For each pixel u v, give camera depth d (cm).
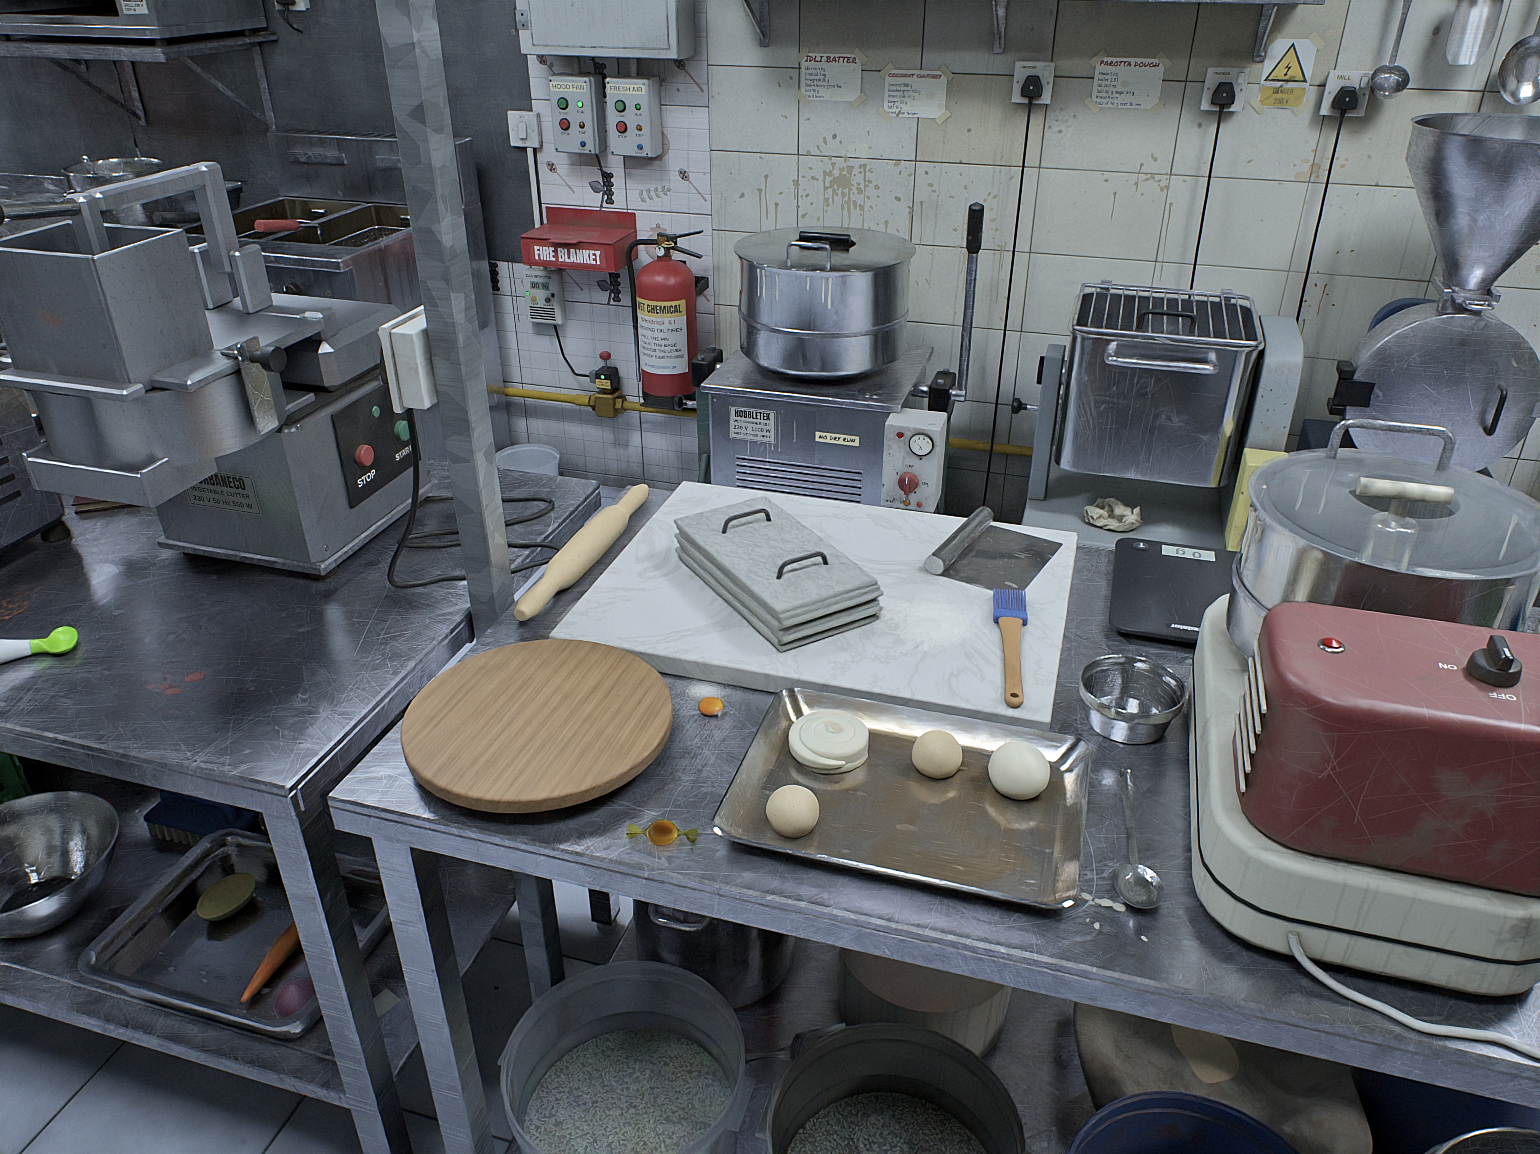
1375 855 78.2
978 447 305.7
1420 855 77.2
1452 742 72.5
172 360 111.2
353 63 311.0
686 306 302.4
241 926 151.2
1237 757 86.2
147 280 106.9
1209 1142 132.9
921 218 286.9
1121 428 237.6
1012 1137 129.9
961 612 123.1
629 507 145.5
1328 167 255.6
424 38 99.1
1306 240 264.1
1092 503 262.8
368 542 142.2
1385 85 239.7
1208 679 99.6
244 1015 131.4
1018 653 114.6
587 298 325.1
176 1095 169.8
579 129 293.2
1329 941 81.6
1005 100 268.3
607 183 306.8
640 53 274.8
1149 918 88.5
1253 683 82.9
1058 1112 149.9
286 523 129.3
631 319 324.3
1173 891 90.9
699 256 297.3
